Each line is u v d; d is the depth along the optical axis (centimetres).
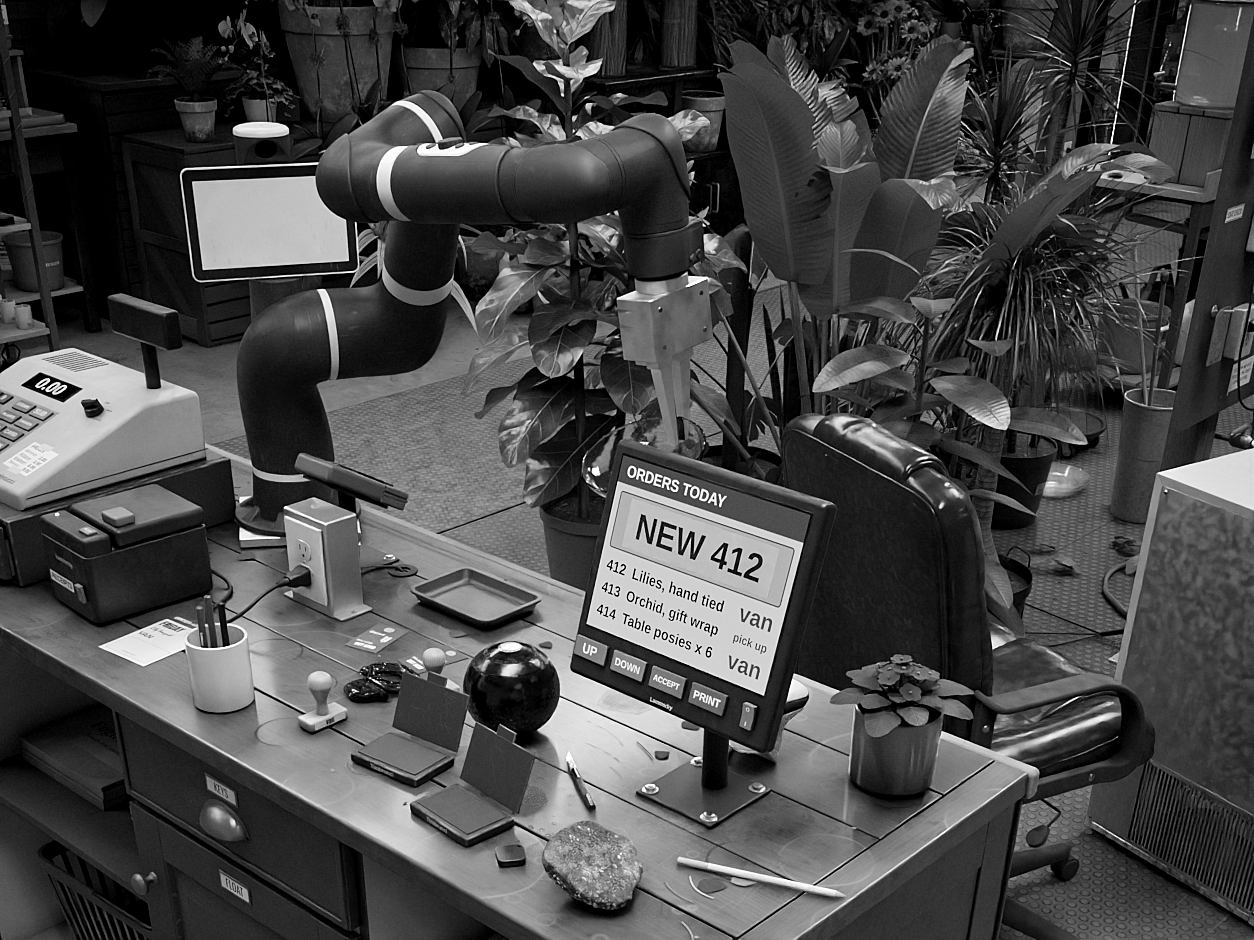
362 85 696.3
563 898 176.9
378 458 567.1
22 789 274.8
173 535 235.3
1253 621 309.8
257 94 697.9
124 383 259.9
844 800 196.0
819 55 810.8
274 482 258.6
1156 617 329.6
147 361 255.2
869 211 359.1
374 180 198.6
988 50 839.7
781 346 701.5
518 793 188.4
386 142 204.5
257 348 241.3
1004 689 310.7
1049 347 367.0
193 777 215.9
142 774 226.0
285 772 199.0
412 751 201.3
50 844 290.0
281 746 204.6
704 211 732.7
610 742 207.3
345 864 198.3
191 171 232.9
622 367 403.5
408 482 547.0
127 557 231.3
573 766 199.6
